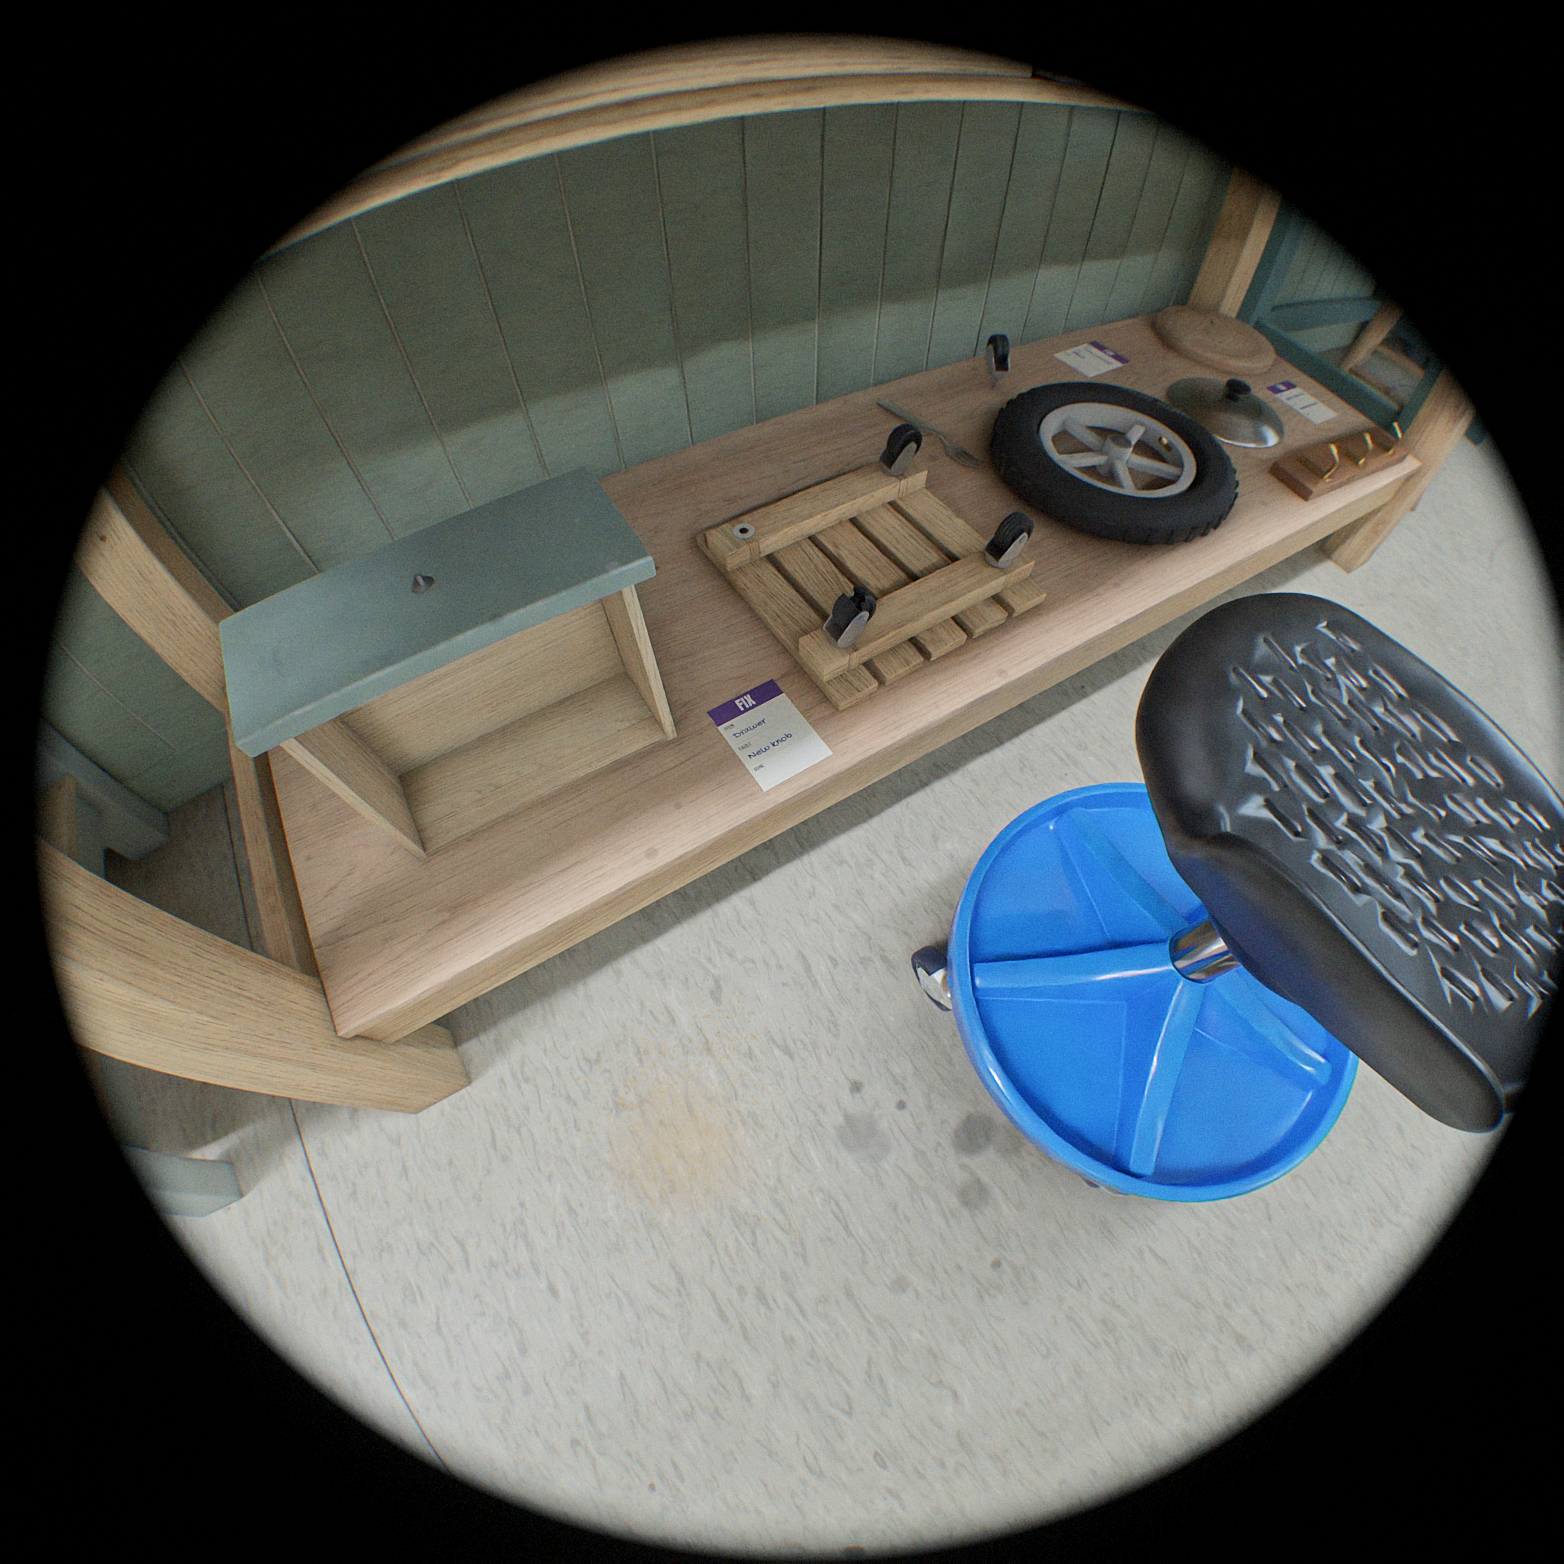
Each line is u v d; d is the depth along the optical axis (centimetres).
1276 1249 62.1
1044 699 95.5
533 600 41.1
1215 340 99.8
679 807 58.8
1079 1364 57.7
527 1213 63.9
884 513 75.6
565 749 60.3
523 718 61.9
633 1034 72.8
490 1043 71.9
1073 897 68.9
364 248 51.3
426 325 60.2
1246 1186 52.3
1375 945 31.1
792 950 77.6
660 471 81.1
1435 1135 66.6
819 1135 68.3
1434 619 106.7
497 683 57.0
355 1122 67.2
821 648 62.8
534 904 54.3
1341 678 39.9
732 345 80.2
